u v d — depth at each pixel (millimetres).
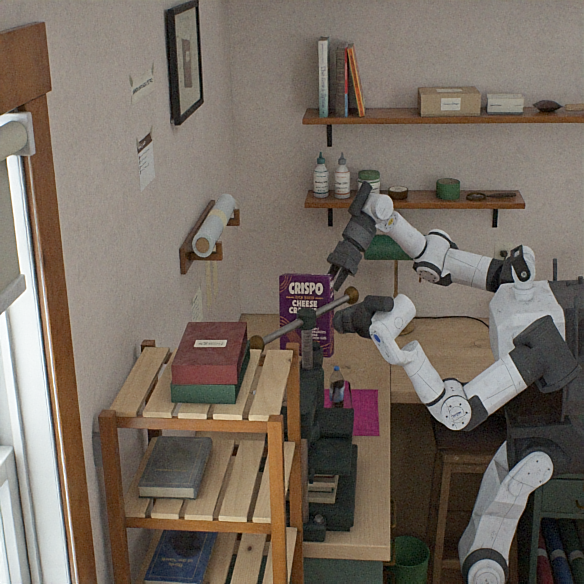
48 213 1512
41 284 1506
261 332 3453
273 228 3513
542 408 2404
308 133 3383
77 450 1667
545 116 3086
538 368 2194
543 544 3520
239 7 3271
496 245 3430
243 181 3468
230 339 1905
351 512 2286
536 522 3101
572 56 3195
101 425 1781
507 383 2208
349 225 2611
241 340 1899
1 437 1597
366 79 3299
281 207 3483
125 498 1919
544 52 3201
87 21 1749
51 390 1566
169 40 2352
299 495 2155
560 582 3322
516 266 2335
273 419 1746
